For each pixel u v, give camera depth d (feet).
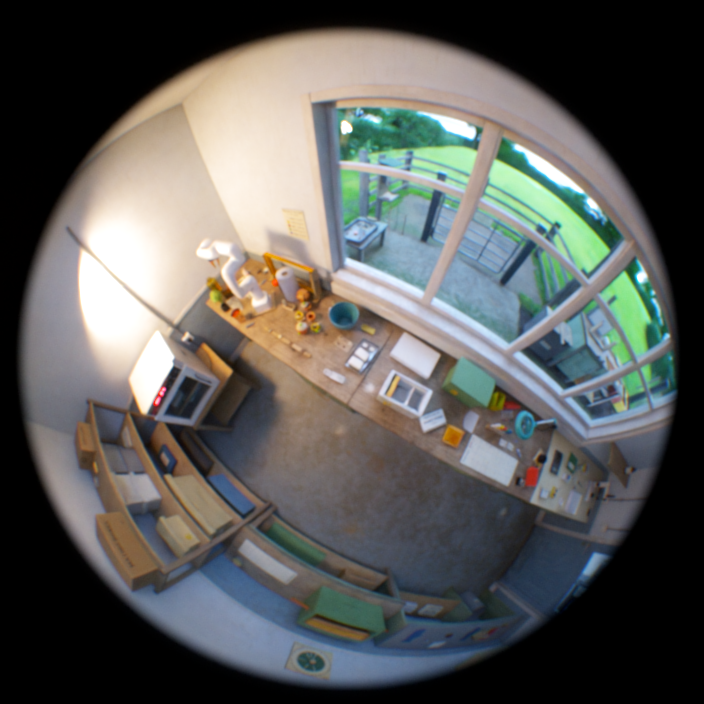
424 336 3.615
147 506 1.764
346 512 4.936
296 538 4.027
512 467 2.717
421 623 1.326
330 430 5.977
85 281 1.060
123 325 2.419
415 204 11.378
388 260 8.717
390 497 5.074
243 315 4.296
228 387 6.062
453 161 21.122
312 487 5.283
